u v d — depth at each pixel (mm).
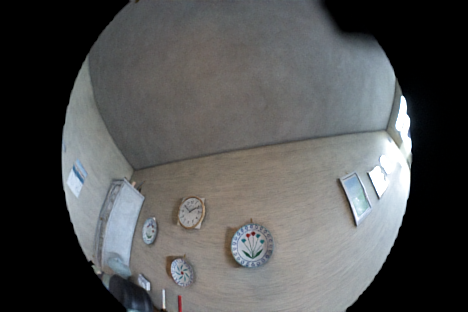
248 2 208
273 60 511
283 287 246
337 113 682
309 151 817
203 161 1041
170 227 604
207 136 935
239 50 481
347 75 385
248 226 531
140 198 781
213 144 997
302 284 217
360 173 460
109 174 723
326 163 679
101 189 501
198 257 449
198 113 784
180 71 543
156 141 948
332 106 650
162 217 669
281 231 482
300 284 222
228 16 300
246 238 494
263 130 893
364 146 589
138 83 503
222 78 613
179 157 1112
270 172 782
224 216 626
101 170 556
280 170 771
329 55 351
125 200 566
